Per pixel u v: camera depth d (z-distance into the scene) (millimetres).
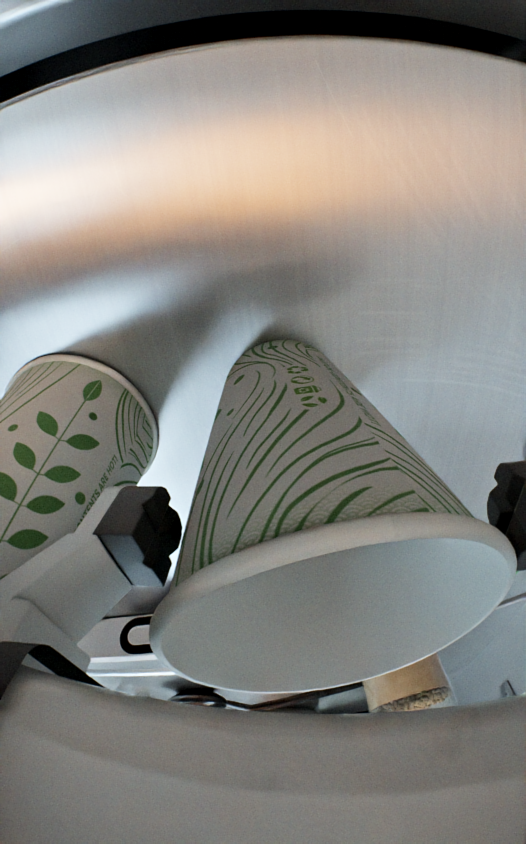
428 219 116
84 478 100
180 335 133
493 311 141
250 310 131
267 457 66
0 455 85
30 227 99
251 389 100
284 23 435
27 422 97
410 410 168
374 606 100
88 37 81
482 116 92
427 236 120
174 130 90
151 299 123
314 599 108
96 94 78
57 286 113
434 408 170
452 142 99
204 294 125
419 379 158
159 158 94
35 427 97
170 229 109
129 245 110
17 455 87
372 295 132
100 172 93
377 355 149
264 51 78
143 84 79
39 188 92
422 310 138
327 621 102
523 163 103
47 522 82
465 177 107
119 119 84
